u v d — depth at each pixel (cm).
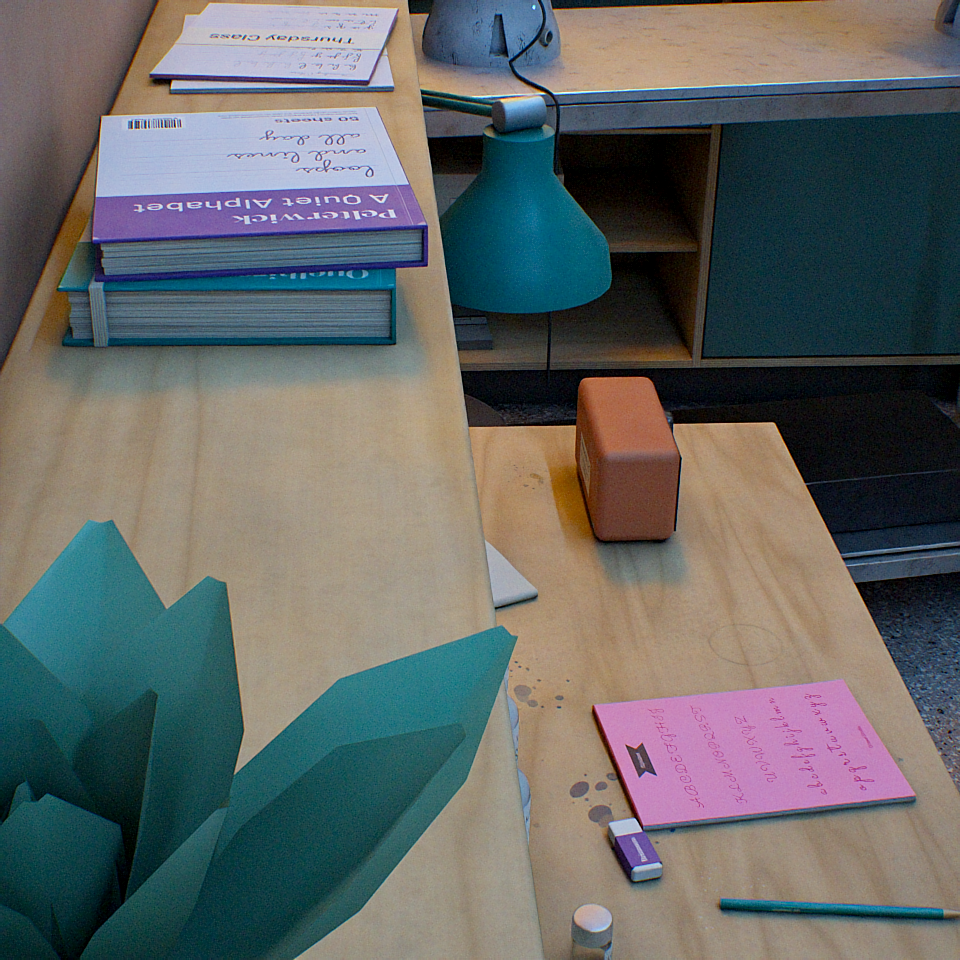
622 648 142.6
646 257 394.0
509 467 170.7
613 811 123.9
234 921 29.2
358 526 61.7
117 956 25.4
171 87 111.1
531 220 112.1
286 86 111.7
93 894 27.1
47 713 29.2
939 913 114.1
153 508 62.6
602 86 227.9
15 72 78.8
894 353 350.8
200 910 29.7
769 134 326.3
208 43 119.7
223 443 67.3
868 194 333.6
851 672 140.0
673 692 137.1
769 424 180.3
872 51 247.4
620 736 130.8
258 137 87.0
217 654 29.8
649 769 127.3
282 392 71.5
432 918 43.9
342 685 33.1
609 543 157.8
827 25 261.0
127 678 30.3
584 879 117.4
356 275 75.8
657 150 381.8
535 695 136.4
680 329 360.2
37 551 59.7
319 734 32.8
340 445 67.3
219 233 74.5
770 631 145.2
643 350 351.9
